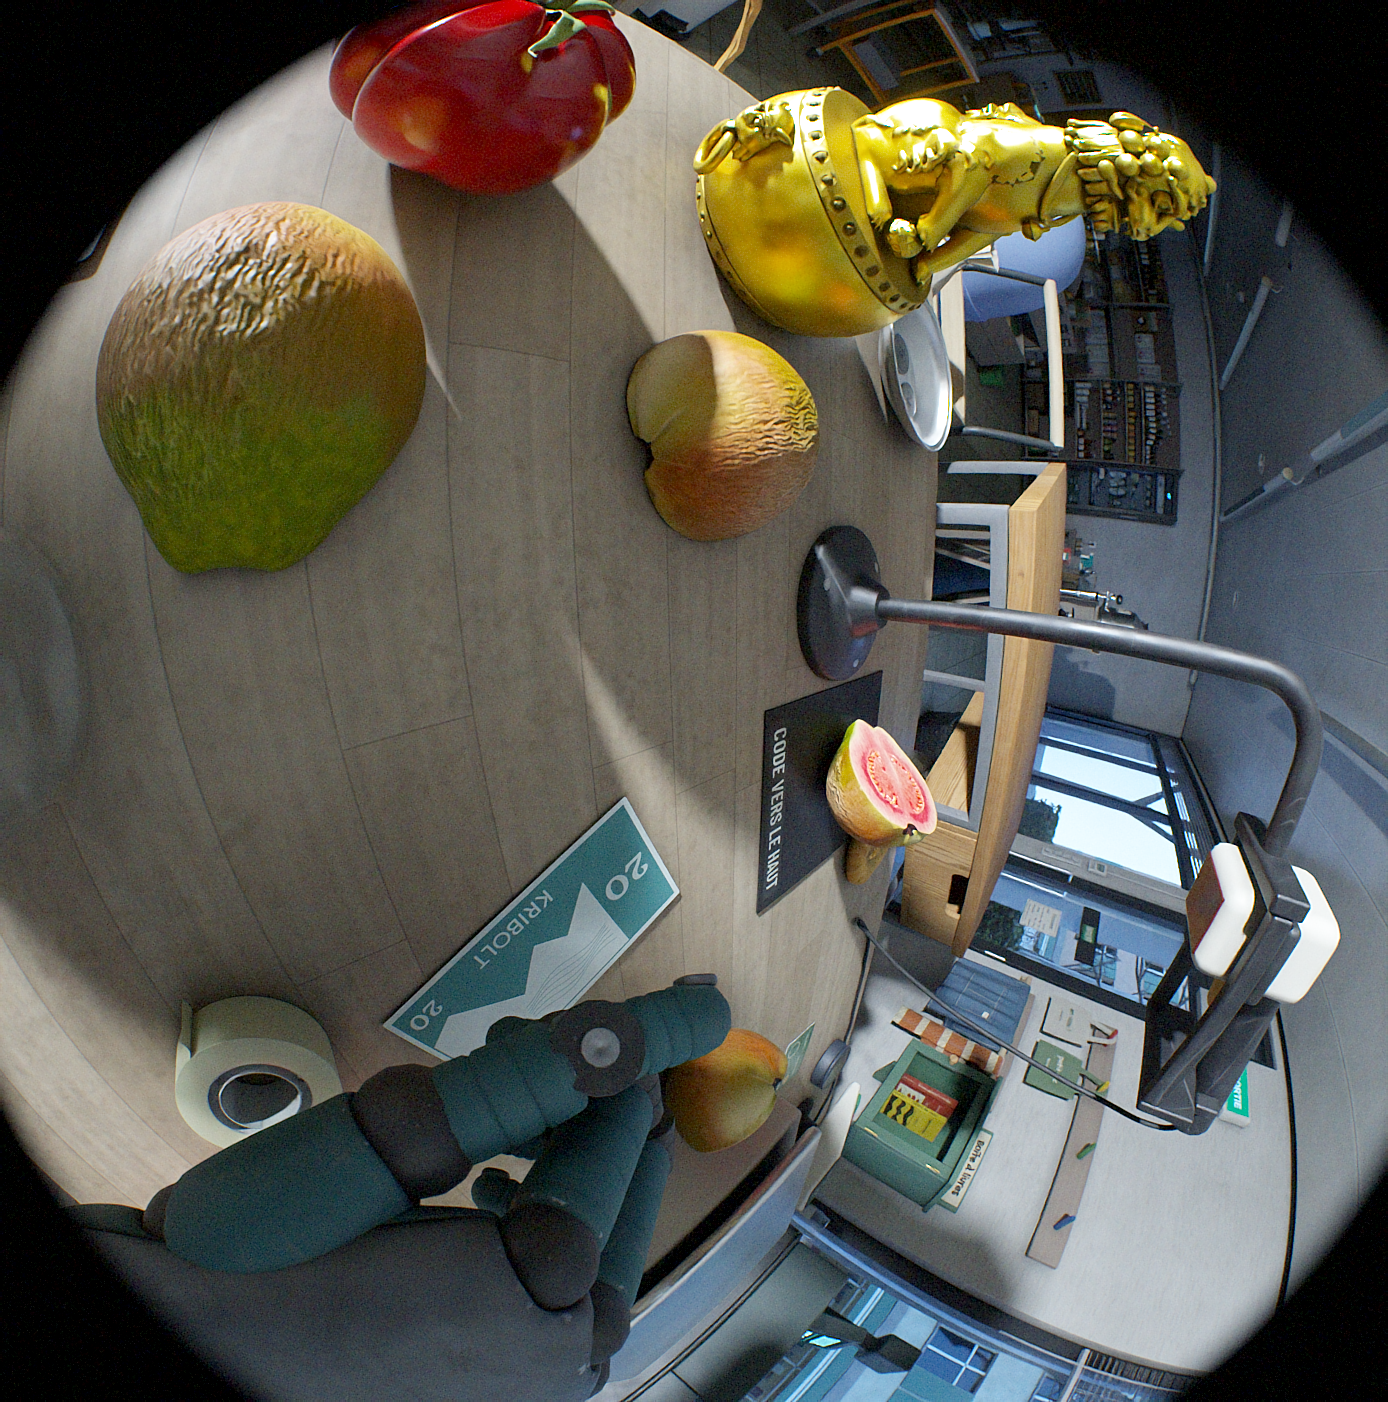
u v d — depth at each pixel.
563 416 0.131
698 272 0.144
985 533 2.266
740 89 0.111
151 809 0.072
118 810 0.065
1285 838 0.124
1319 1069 0.630
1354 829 0.887
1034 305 0.740
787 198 0.105
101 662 0.057
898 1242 0.831
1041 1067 0.256
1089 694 5.138
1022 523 0.472
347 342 0.056
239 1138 0.077
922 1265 0.778
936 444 0.295
